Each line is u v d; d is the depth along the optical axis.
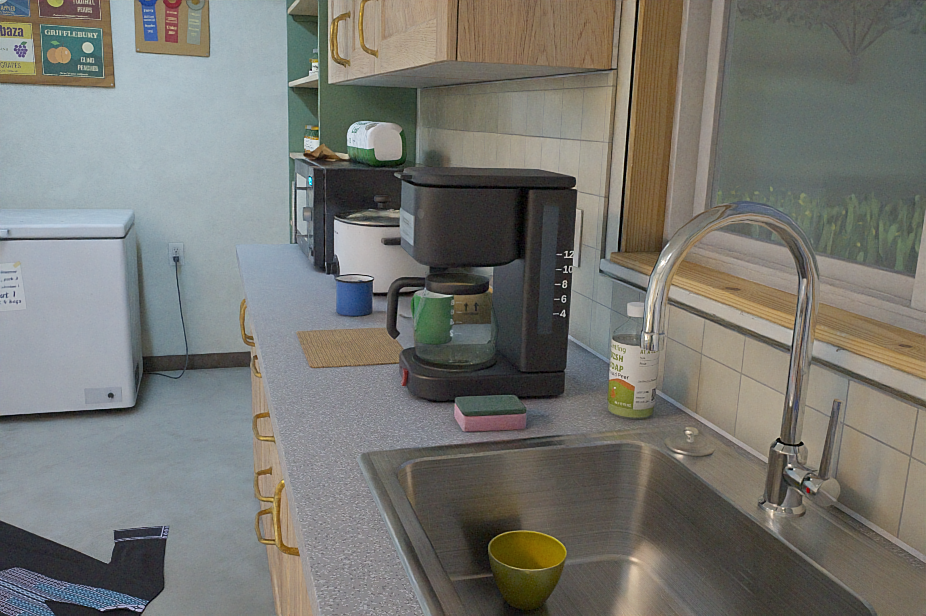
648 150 1.468
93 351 3.616
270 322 1.770
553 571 1.030
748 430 1.154
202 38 4.067
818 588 0.850
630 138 1.466
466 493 1.113
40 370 3.572
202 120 4.158
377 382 1.396
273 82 4.214
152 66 4.039
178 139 4.146
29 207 4.022
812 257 0.900
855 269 1.126
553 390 1.336
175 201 4.207
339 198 2.316
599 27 1.474
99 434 3.504
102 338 3.615
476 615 1.044
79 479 3.077
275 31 4.163
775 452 0.955
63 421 3.635
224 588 2.407
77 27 3.899
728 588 0.991
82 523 2.754
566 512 1.162
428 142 2.759
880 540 0.914
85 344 3.600
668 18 1.424
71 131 4.001
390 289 1.346
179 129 4.137
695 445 1.140
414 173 1.258
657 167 1.480
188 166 4.187
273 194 4.337
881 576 0.835
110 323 3.611
